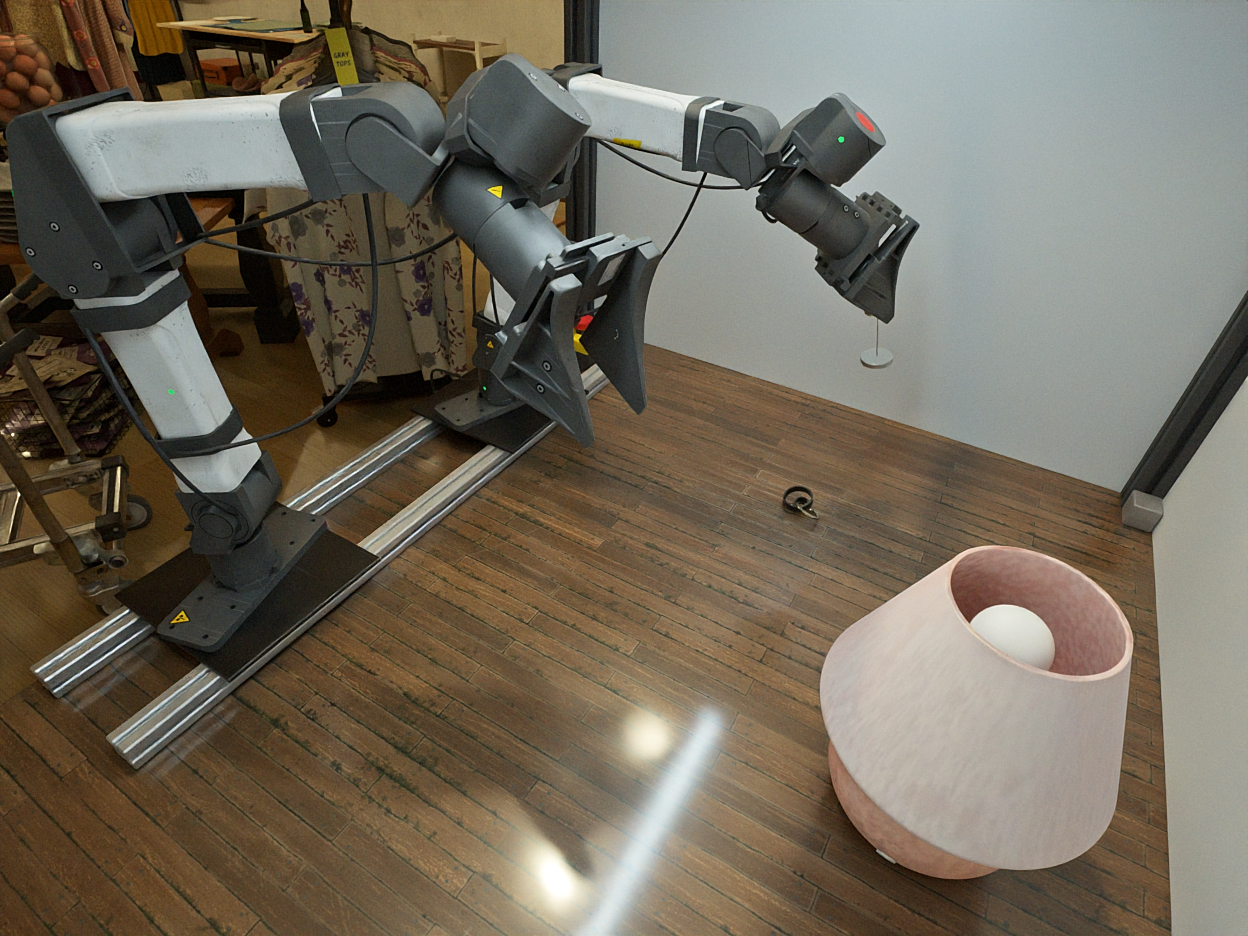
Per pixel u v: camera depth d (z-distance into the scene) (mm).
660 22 975
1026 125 820
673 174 1087
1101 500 972
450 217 472
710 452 1023
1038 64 783
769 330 1145
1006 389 996
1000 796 430
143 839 556
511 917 526
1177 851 569
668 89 1020
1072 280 880
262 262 2754
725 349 1209
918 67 846
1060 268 881
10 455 1414
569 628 752
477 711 666
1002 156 849
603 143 780
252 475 665
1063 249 868
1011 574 518
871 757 479
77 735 625
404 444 969
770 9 896
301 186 457
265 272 2775
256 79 5119
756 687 702
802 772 630
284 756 620
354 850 559
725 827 588
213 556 682
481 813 588
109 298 506
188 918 513
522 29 4595
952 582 549
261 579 716
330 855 555
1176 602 762
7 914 507
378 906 527
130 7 5718
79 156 442
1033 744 416
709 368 1226
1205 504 786
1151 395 902
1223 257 787
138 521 2020
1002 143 842
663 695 690
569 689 691
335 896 531
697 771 627
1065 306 900
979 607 581
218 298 3120
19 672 1624
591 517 897
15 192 447
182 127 438
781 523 904
